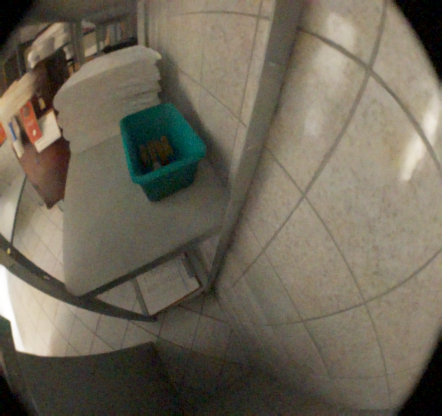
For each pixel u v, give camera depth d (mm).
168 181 294
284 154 190
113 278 236
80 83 250
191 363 705
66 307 684
